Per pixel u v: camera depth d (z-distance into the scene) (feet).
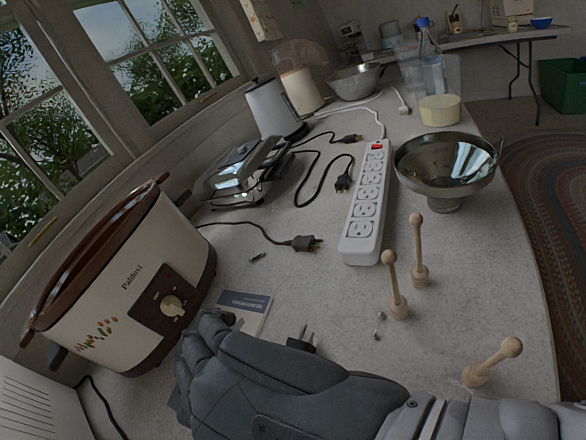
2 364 0.616
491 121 4.822
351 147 1.773
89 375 1.094
